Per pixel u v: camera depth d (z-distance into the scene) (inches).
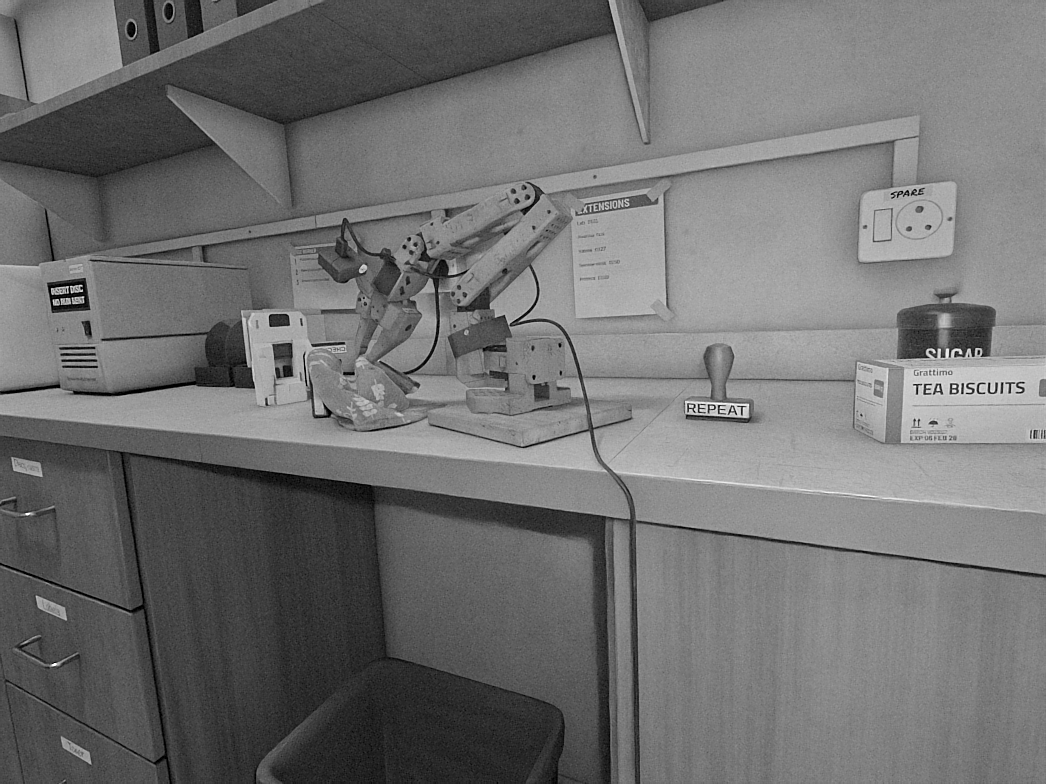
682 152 31.03
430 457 17.36
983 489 12.17
